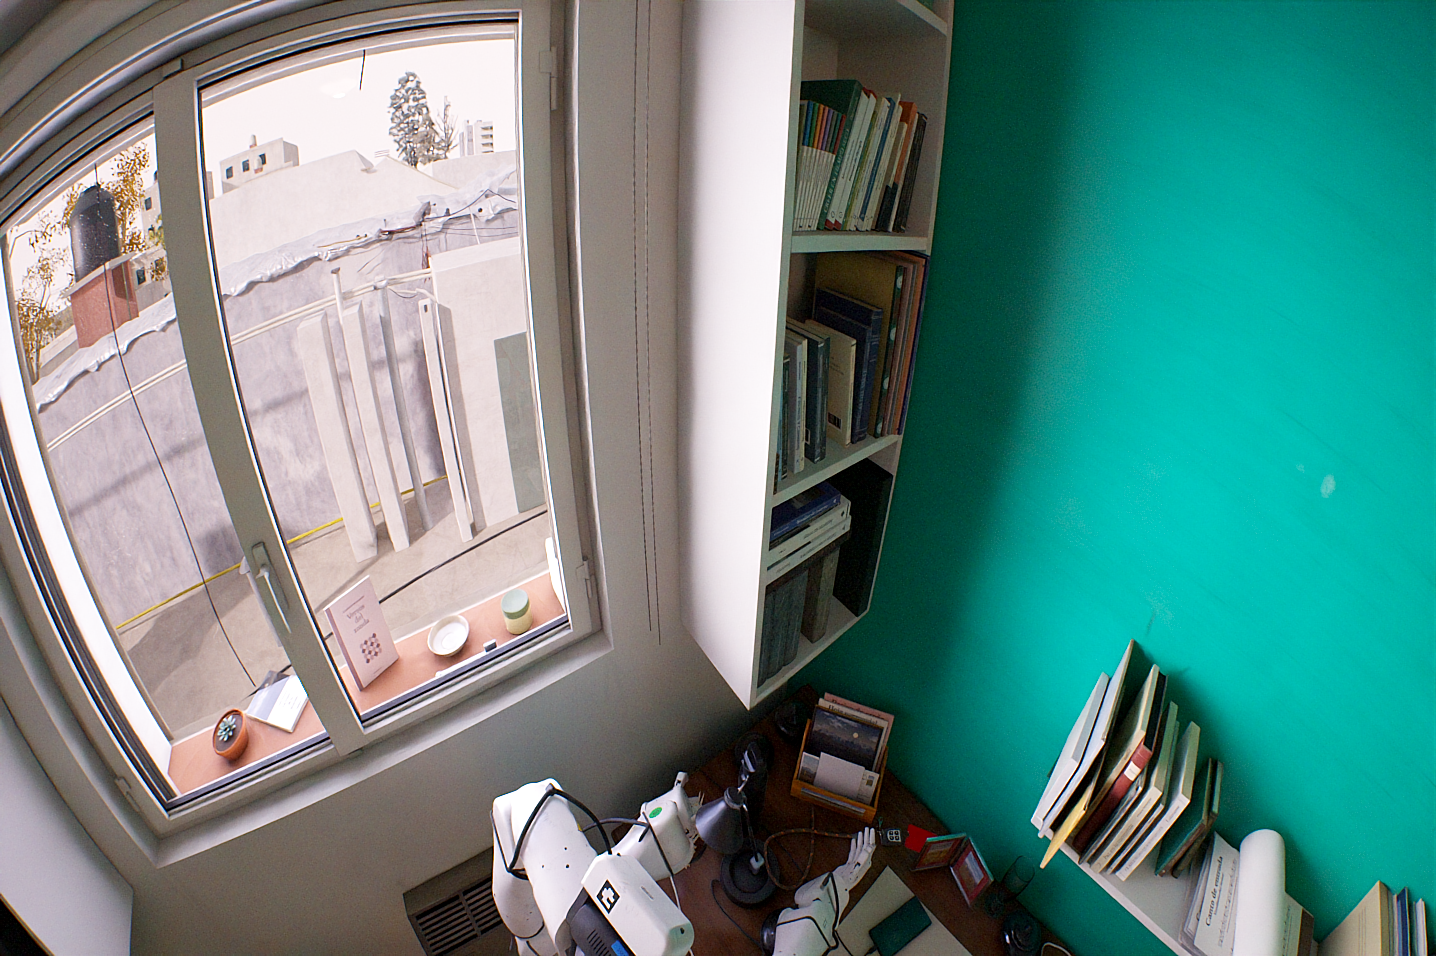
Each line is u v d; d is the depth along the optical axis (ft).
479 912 3.157
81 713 0.808
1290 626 1.398
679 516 3.439
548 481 2.873
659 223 2.581
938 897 3.291
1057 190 2.151
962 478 3.142
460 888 2.945
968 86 2.384
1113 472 2.251
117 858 0.879
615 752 3.912
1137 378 2.031
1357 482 1.004
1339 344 1.013
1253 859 1.359
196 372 1.259
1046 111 2.058
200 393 1.298
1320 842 1.093
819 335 2.586
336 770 2.315
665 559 3.528
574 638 3.393
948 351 3.017
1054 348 2.411
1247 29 0.993
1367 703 0.922
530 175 2.150
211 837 1.571
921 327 3.145
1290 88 0.908
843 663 4.621
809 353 2.614
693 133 2.334
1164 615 2.084
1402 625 0.743
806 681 5.204
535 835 1.739
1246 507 1.597
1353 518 1.037
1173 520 1.979
